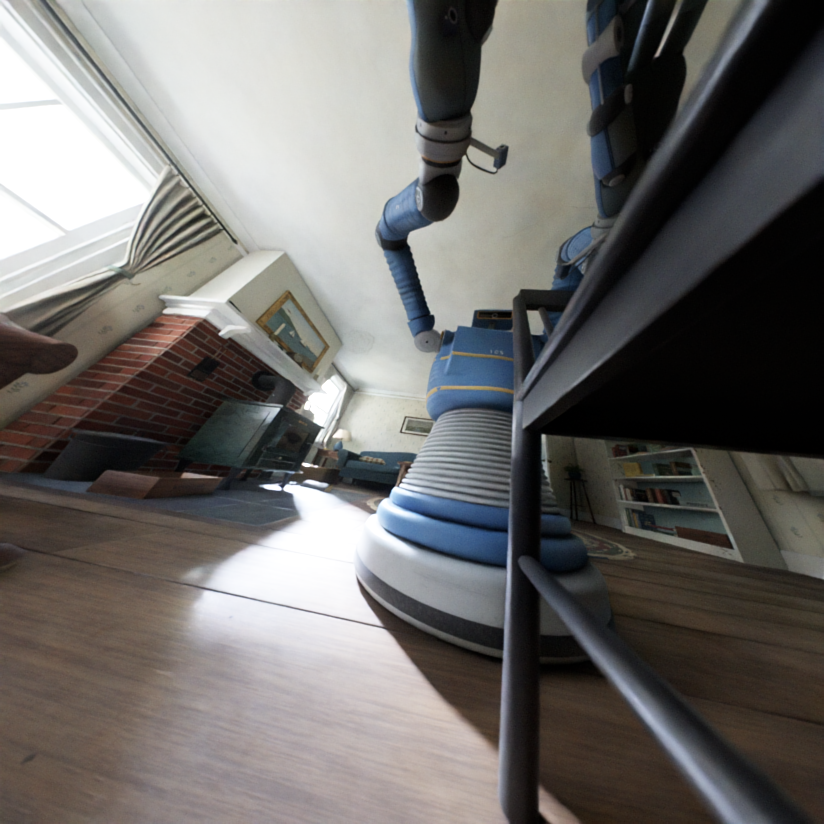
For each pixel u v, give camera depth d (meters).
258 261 1.686
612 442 2.696
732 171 0.062
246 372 1.671
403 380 3.780
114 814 0.120
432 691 0.218
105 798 0.124
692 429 0.217
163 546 0.434
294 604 0.318
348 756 0.159
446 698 0.213
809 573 1.281
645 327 0.088
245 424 1.306
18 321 0.858
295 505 1.019
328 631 0.276
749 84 0.056
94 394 1.012
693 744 0.053
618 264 0.102
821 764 0.204
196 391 1.371
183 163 1.277
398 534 0.417
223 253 1.587
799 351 0.135
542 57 0.836
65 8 0.859
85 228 1.049
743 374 0.162
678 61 0.245
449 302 2.022
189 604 0.286
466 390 0.636
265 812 0.128
